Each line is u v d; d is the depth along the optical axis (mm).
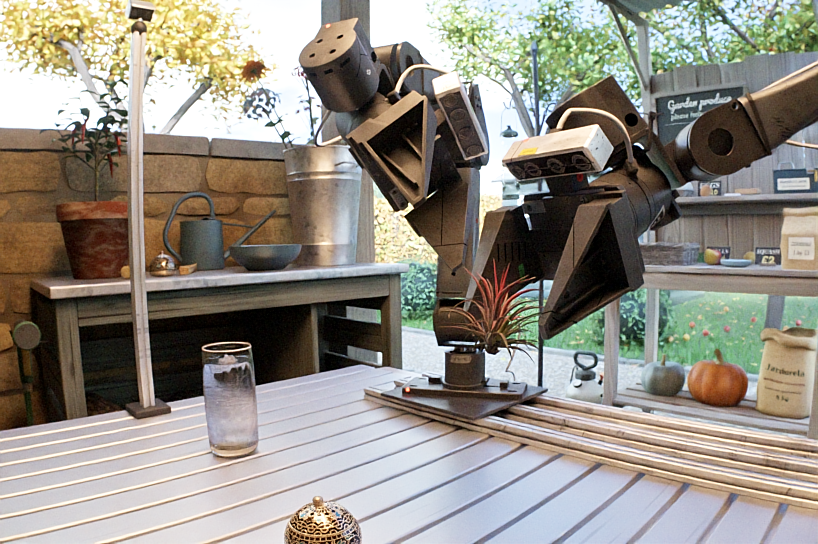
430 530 491
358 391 988
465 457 668
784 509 478
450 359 853
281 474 623
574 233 372
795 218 1619
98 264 1184
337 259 1557
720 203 2095
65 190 1358
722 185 2098
